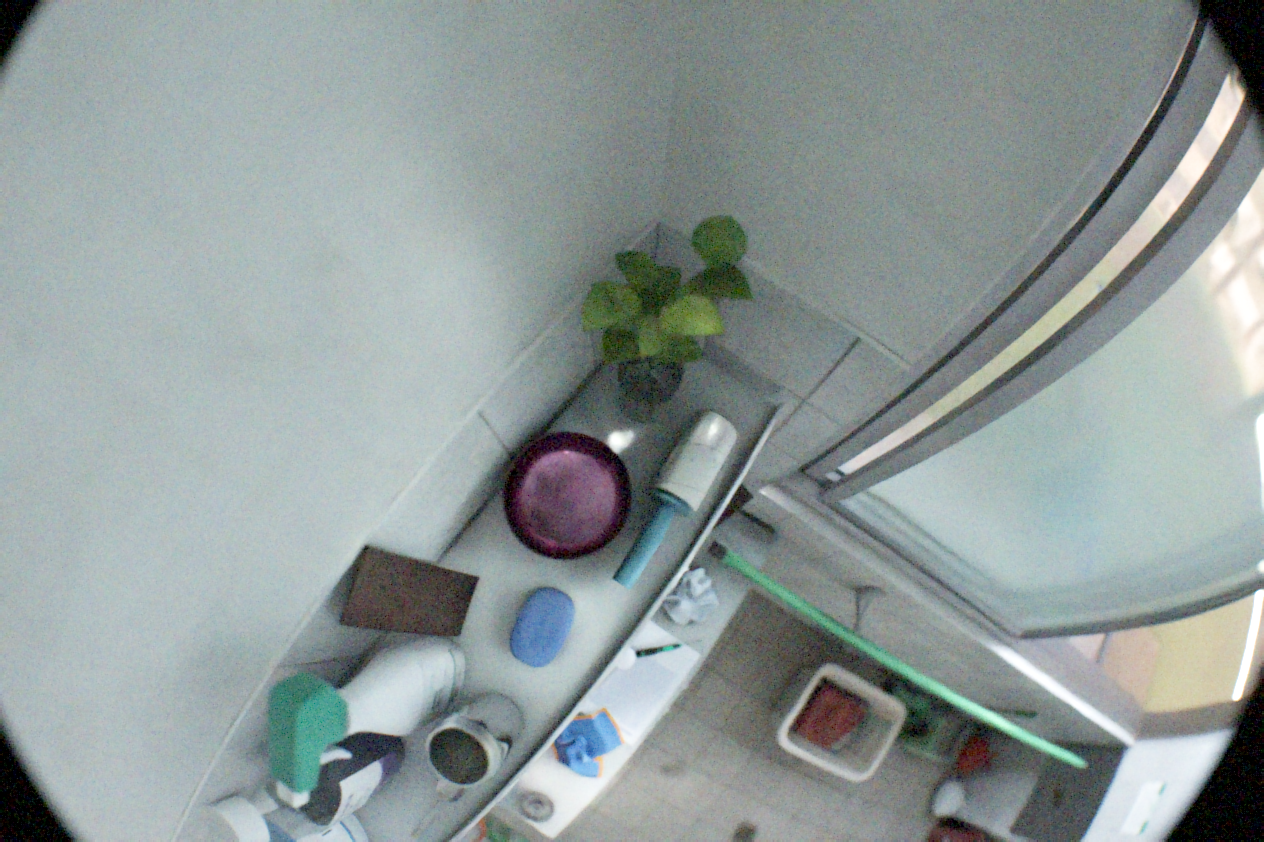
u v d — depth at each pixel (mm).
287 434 173
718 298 464
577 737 680
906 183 228
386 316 198
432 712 284
